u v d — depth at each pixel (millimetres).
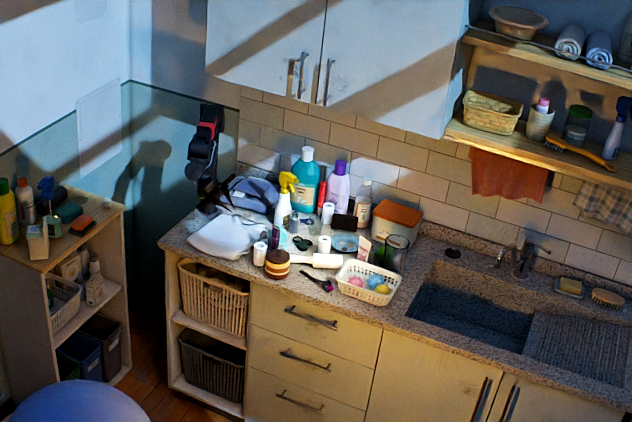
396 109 2487
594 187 2547
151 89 3244
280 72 2596
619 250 2704
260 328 2813
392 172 2946
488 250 2920
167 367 3485
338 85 2531
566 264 2822
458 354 2473
